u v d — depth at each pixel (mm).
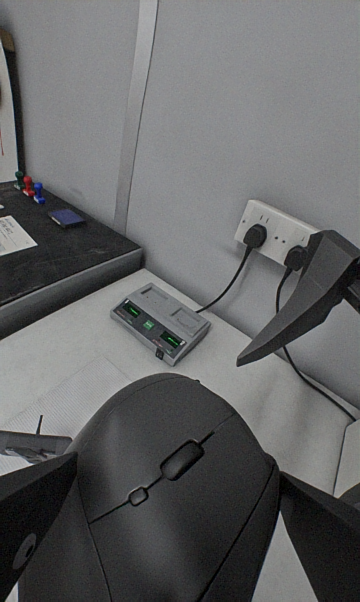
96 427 89
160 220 612
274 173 409
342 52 272
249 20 311
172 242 621
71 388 370
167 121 478
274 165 402
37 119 731
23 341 413
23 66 657
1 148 884
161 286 643
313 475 345
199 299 651
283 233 415
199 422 92
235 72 359
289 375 509
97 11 440
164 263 669
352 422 442
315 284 117
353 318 432
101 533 59
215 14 330
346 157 330
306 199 397
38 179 883
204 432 88
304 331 139
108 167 636
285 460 359
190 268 623
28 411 321
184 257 619
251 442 84
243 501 65
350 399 502
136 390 100
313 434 407
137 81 465
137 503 64
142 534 57
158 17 379
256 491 68
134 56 442
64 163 742
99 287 603
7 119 763
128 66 461
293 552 256
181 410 95
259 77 343
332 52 277
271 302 528
